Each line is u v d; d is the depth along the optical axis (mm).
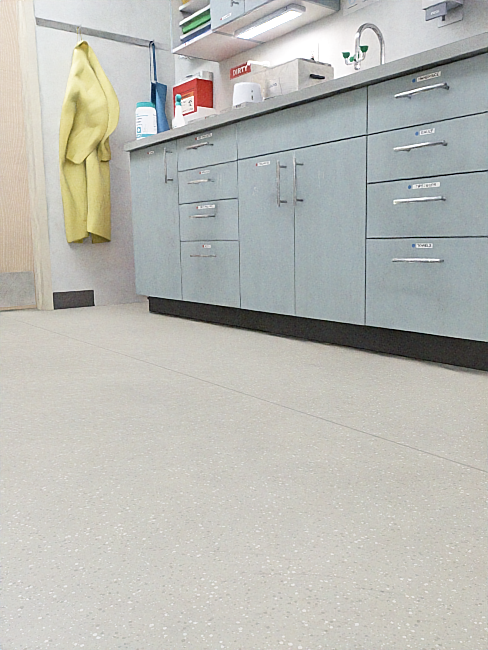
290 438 1190
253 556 751
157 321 2943
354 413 1350
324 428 1248
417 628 607
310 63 2571
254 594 670
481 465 1033
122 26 3622
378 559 738
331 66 2791
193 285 2822
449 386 1575
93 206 3482
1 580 708
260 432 1230
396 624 614
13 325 2895
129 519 857
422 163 1747
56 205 3493
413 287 1818
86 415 1373
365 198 1932
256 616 631
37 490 963
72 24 3439
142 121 3117
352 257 2003
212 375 1753
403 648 578
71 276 3592
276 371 1790
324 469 1028
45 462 1084
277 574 709
